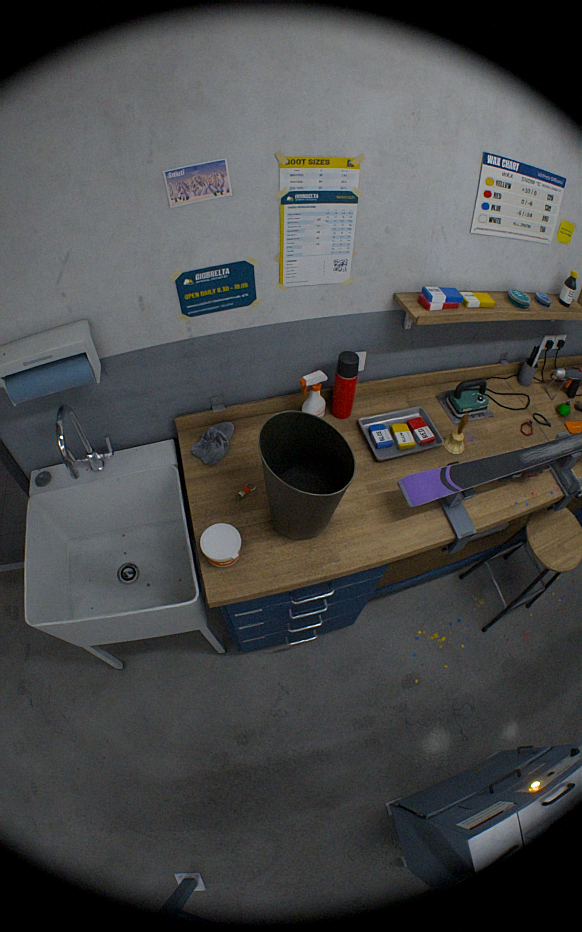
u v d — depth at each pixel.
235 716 1.651
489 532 1.871
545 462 1.159
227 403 1.438
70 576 1.495
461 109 0.704
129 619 1.149
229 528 1.145
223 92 0.641
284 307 1.184
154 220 0.879
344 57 0.586
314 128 0.755
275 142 0.775
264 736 1.589
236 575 1.135
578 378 1.412
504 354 1.540
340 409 1.419
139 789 1.407
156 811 1.341
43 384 1.040
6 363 0.952
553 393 1.542
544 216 1.002
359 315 1.261
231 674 1.774
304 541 1.190
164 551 1.562
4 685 1.665
